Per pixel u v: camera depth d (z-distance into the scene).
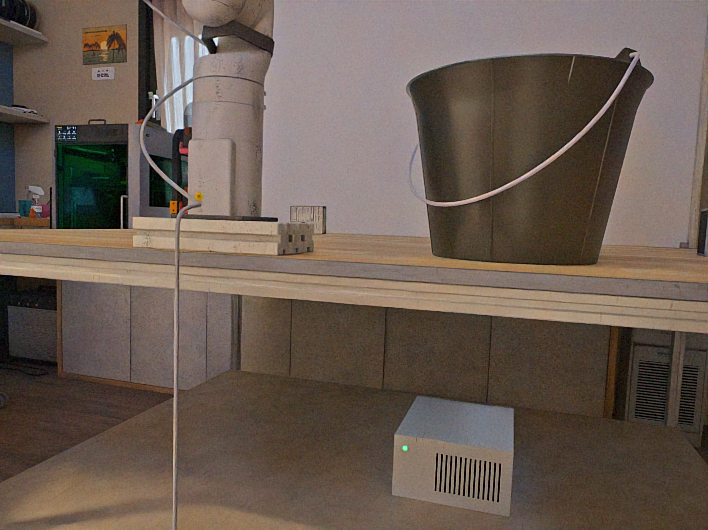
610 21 1.652
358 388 1.909
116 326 2.519
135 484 1.175
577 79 0.596
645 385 2.057
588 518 1.104
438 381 2.075
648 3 1.618
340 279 0.609
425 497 1.147
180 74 2.861
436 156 0.696
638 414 2.069
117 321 2.516
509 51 1.744
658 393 2.045
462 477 1.120
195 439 1.423
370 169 1.911
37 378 2.608
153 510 1.075
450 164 0.675
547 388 1.955
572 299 0.537
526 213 0.637
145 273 0.695
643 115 1.643
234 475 1.233
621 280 0.513
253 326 2.301
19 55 3.284
